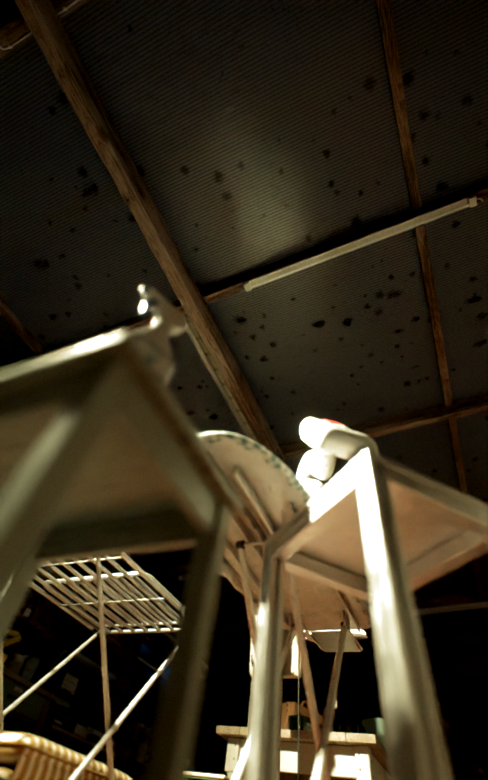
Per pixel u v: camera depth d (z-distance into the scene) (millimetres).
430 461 3168
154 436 511
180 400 2963
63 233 2278
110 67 1812
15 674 2623
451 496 769
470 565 4003
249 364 2729
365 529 650
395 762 433
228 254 2286
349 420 2969
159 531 647
